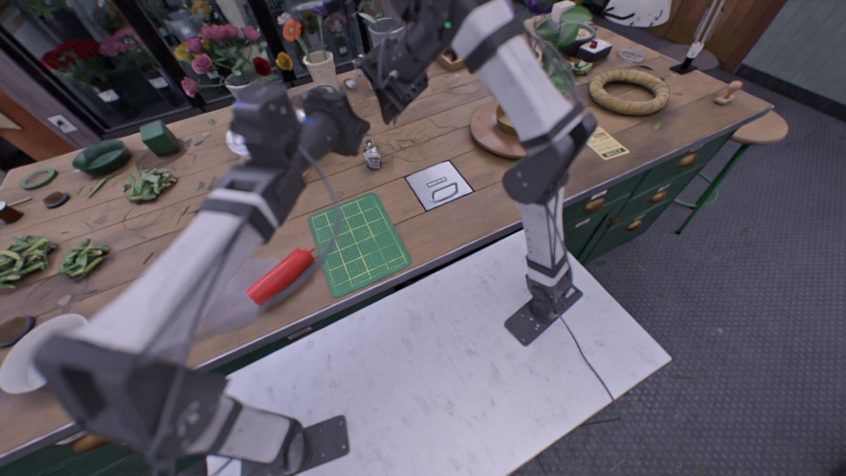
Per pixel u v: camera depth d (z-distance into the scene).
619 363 0.627
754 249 1.738
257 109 0.342
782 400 1.312
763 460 1.201
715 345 1.457
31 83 2.011
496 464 0.544
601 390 0.601
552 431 0.567
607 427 1.296
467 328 0.689
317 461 0.555
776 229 1.805
